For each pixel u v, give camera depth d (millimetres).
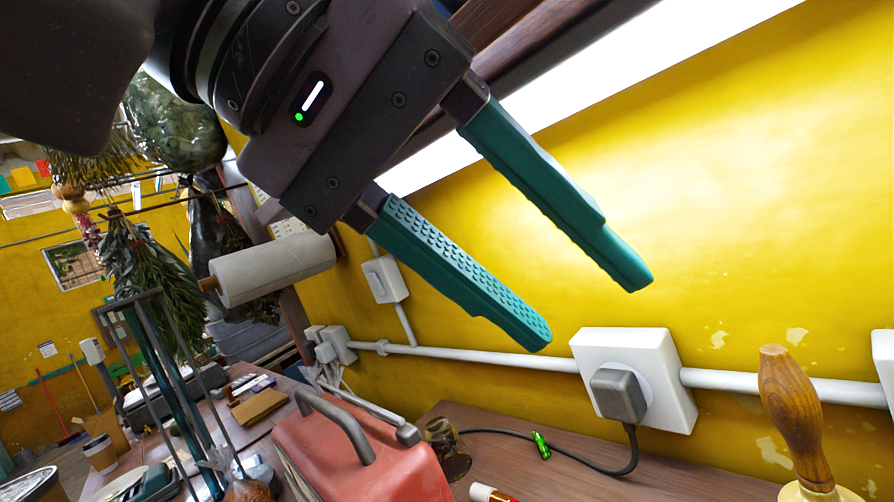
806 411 209
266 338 2137
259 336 2120
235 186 1082
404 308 634
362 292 726
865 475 263
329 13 102
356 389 939
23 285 6115
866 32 197
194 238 1127
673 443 362
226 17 95
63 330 6297
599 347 344
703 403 327
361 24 102
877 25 194
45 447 5932
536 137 353
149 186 7395
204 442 615
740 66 236
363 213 142
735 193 260
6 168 6246
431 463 284
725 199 266
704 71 250
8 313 5959
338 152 122
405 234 147
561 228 138
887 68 197
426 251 150
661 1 157
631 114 289
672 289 313
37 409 5956
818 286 246
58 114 52
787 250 251
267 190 132
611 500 344
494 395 539
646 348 311
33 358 6032
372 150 120
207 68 102
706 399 324
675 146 276
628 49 179
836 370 255
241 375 1639
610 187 320
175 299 911
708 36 160
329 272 806
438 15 120
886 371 212
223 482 622
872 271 226
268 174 128
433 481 281
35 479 1429
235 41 96
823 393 249
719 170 262
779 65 224
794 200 240
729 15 151
